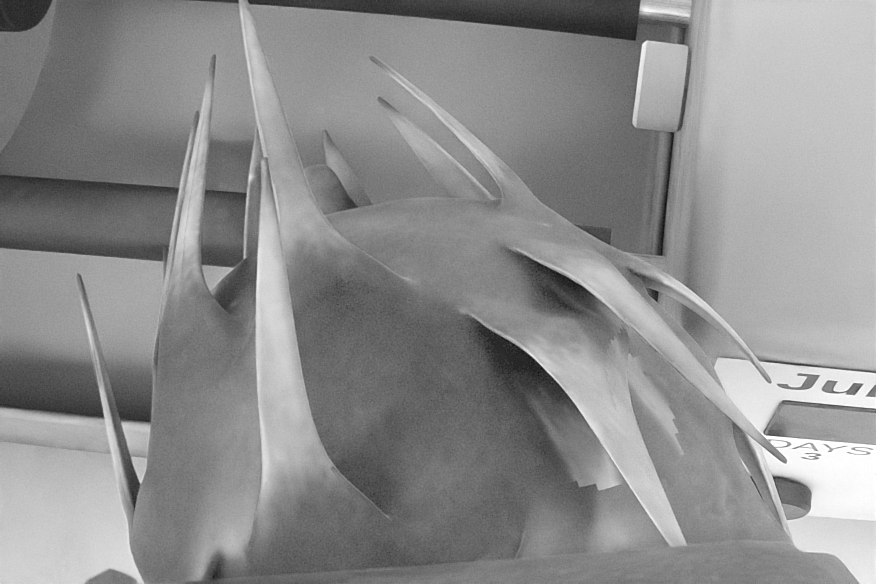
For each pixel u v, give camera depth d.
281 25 0.335
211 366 0.119
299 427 0.109
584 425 0.126
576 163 0.345
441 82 0.343
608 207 0.344
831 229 0.205
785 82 0.212
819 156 0.209
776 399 0.223
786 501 0.280
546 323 0.124
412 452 0.116
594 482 0.124
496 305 0.124
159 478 0.121
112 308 0.298
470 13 0.296
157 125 0.316
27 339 0.289
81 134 0.310
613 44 0.360
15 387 0.285
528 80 0.350
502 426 0.120
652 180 0.348
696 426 0.142
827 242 0.204
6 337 0.288
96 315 0.297
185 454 0.119
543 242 0.135
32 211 0.245
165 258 0.153
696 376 0.130
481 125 0.342
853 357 0.203
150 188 0.256
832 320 0.200
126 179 0.310
